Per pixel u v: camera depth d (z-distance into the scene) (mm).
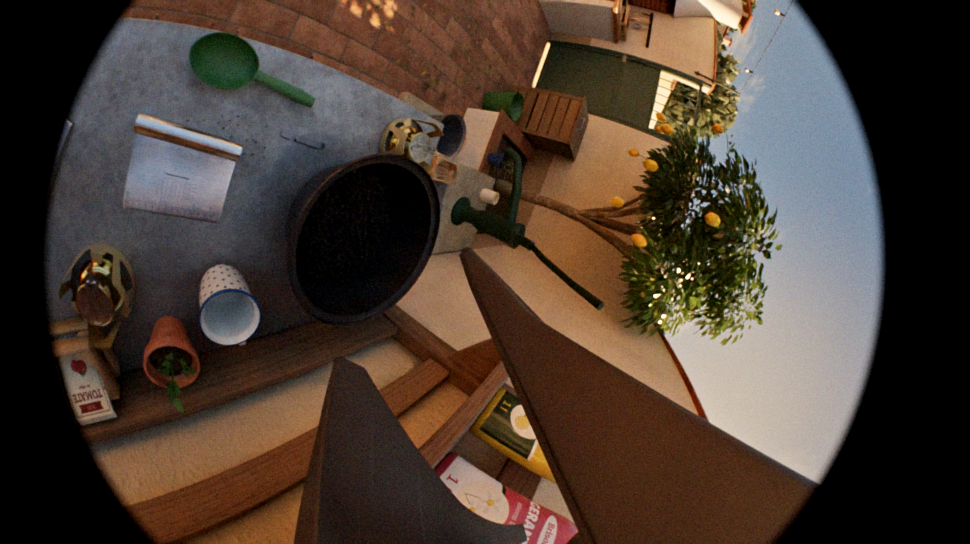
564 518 160
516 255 2019
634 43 1607
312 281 375
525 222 2645
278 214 299
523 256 2082
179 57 75
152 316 145
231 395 218
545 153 2424
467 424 209
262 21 423
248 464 153
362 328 501
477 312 884
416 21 958
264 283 317
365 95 322
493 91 1788
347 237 426
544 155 2433
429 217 462
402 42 994
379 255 511
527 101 1931
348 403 61
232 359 267
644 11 1379
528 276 1555
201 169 170
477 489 185
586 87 2060
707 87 1304
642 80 1706
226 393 212
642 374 777
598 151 2123
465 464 218
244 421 228
